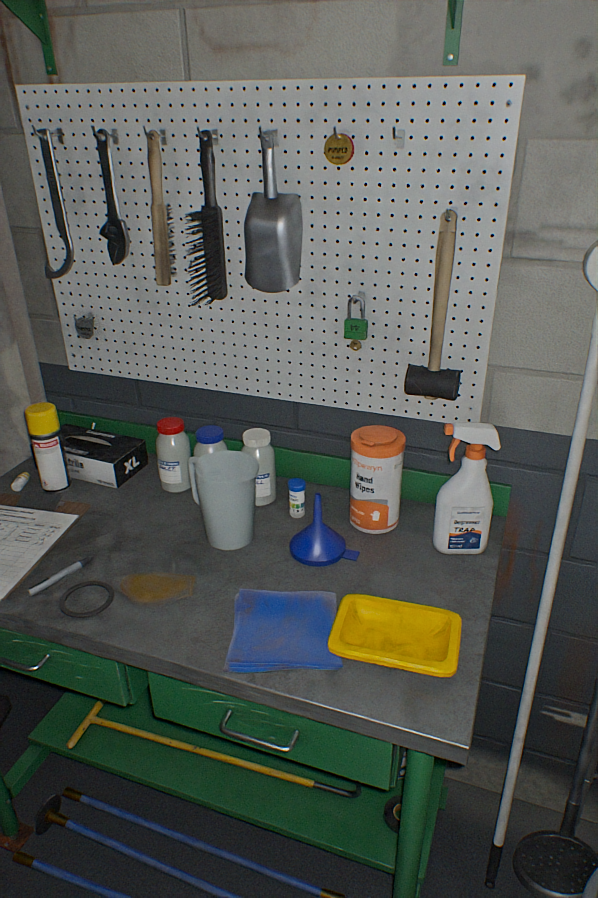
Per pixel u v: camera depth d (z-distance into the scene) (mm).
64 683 1232
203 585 1200
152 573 1232
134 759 1668
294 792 1585
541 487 1340
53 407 1415
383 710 953
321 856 1652
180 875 1576
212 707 1106
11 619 1141
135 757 1673
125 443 1551
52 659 1209
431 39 1053
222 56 1174
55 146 1347
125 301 1460
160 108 1236
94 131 1233
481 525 1231
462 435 1164
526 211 1119
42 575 1230
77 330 1505
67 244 1379
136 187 1326
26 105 1326
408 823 1082
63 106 1301
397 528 1349
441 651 1033
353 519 1343
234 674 1015
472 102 1056
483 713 1678
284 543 1309
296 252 1232
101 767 1667
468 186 1114
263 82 1152
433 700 968
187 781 1613
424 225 1167
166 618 1126
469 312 1209
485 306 1195
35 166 1384
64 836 1704
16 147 1402
